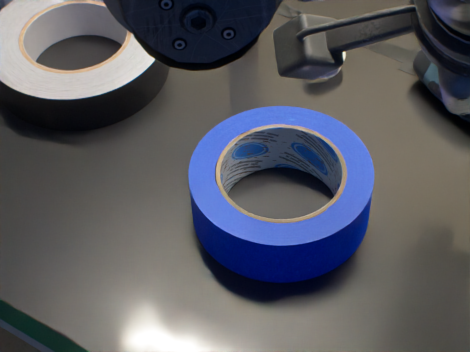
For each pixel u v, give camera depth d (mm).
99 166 602
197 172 546
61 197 586
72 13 667
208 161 551
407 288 537
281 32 410
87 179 595
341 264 549
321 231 516
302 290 537
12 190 591
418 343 513
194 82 651
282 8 700
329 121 570
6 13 654
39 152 611
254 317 526
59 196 587
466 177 589
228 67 660
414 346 512
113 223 572
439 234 561
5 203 584
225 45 265
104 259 555
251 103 636
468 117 606
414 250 554
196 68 273
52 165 604
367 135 615
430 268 545
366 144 609
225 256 539
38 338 551
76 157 608
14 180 596
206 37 262
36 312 532
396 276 542
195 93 643
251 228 518
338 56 408
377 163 599
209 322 525
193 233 566
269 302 533
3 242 564
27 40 647
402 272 544
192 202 543
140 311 531
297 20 401
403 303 530
